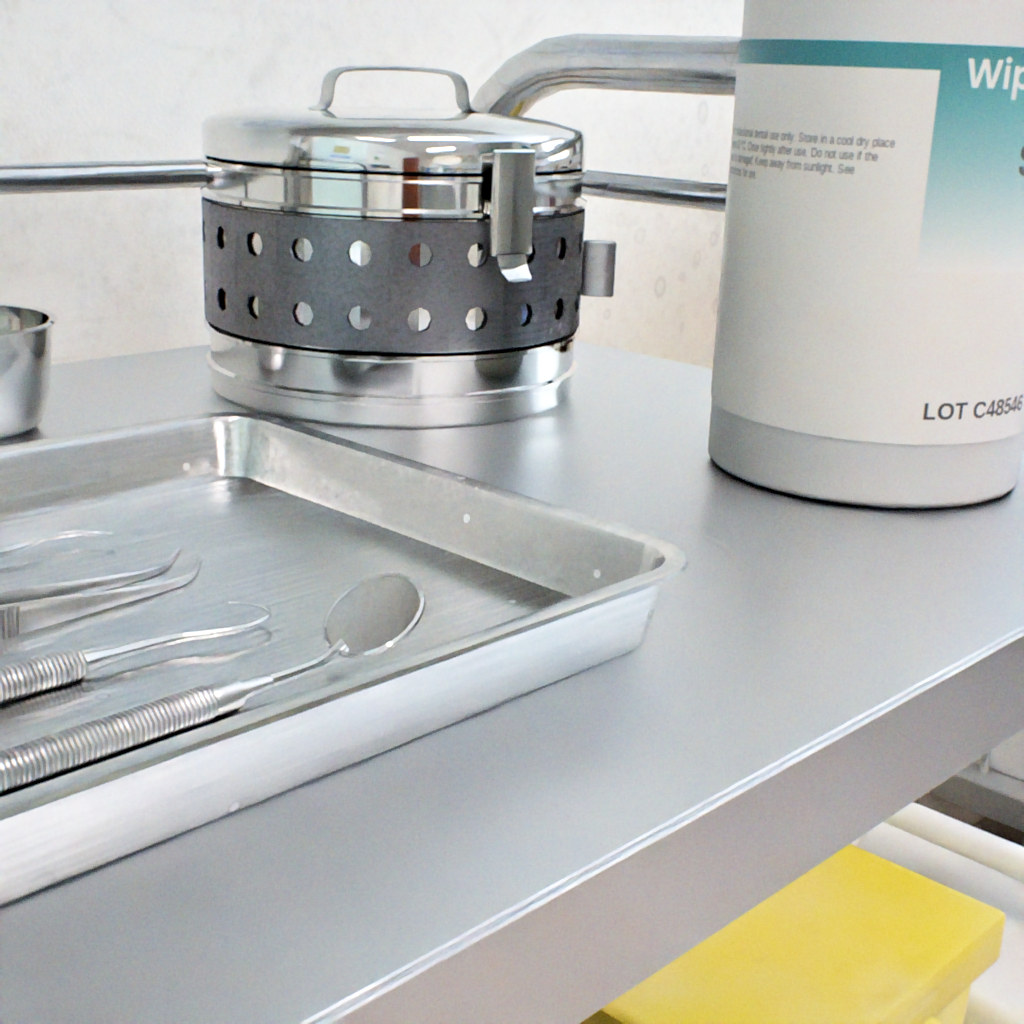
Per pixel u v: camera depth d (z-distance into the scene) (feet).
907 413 1.405
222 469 1.418
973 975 3.054
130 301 2.292
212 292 1.749
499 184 1.607
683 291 3.344
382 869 0.765
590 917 0.783
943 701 1.057
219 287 1.726
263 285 1.662
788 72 1.374
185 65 2.263
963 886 3.828
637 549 1.092
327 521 1.299
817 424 1.431
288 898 0.736
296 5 2.386
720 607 1.161
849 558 1.292
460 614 1.092
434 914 0.727
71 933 0.699
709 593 1.191
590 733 0.932
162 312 2.340
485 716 0.950
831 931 3.027
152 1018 0.640
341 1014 0.654
